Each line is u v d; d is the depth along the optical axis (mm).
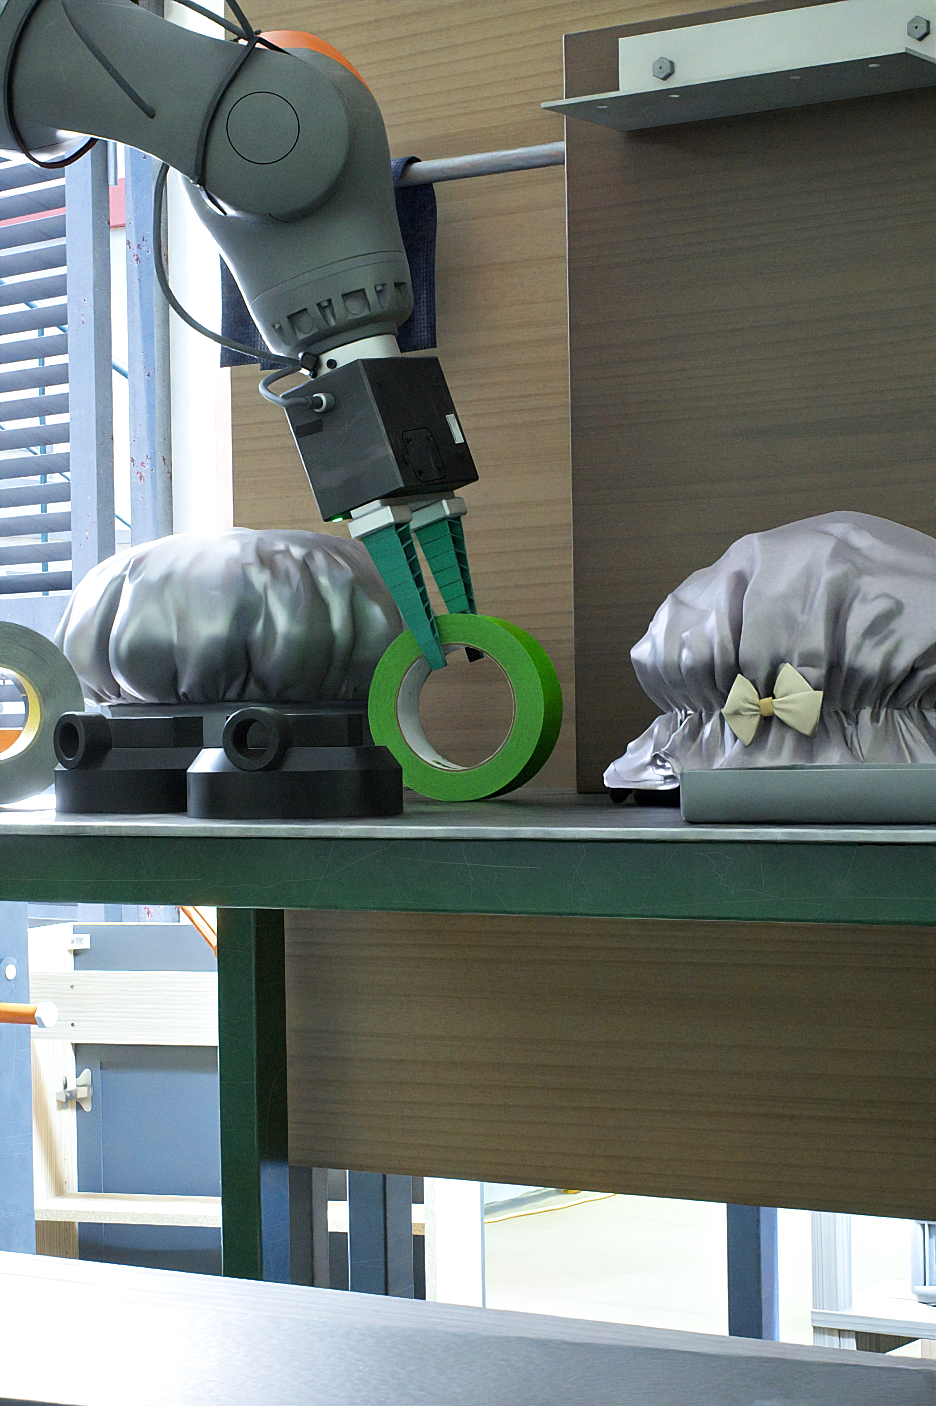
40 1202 4038
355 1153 2268
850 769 1363
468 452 1888
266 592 1906
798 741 1604
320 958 2285
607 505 1956
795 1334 4341
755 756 1604
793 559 1623
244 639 1910
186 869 1555
